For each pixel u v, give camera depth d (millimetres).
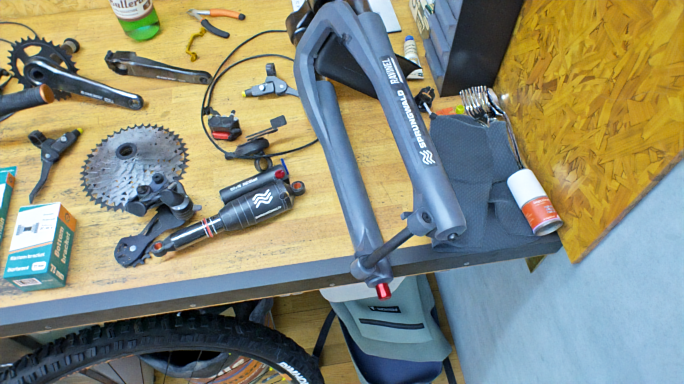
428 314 1440
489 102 884
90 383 1104
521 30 788
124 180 815
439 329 1445
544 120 756
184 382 1462
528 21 762
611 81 588
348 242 767
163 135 878
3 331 728
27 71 875
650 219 576
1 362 899
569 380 822
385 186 820
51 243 716
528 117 805
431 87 937
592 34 611
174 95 941
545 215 732
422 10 971
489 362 1209
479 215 769
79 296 728
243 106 922
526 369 992
